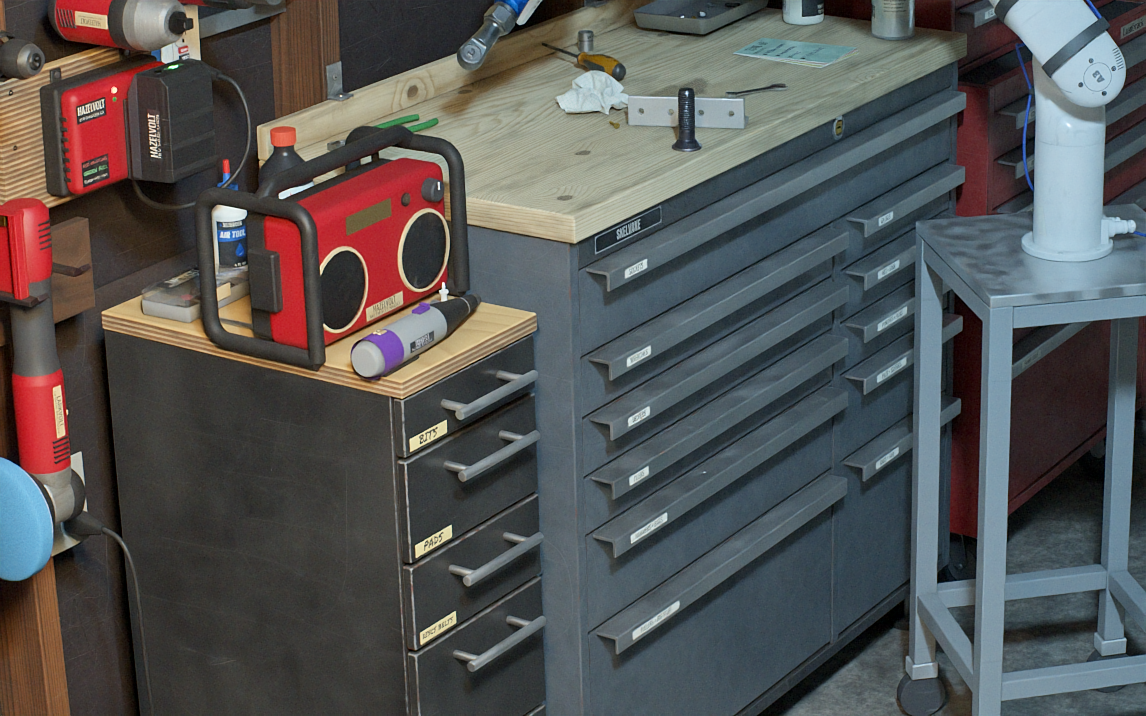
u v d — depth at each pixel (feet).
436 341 10.528
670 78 12.913
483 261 11.232
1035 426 14.966
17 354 10.169
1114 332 13.193
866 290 13.245
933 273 12.853
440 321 10.527
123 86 10.604
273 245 10.376
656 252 11.344
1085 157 12.183
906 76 13.177
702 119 12.082
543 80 12.916
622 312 11.402
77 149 10.448
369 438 10.403
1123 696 13.685
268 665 11.032
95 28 10.391
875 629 14.498
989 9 14.042
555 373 11.181
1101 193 12.309
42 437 10.227
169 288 10.942
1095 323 15.483
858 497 13.500
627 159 11.647
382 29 12.826
